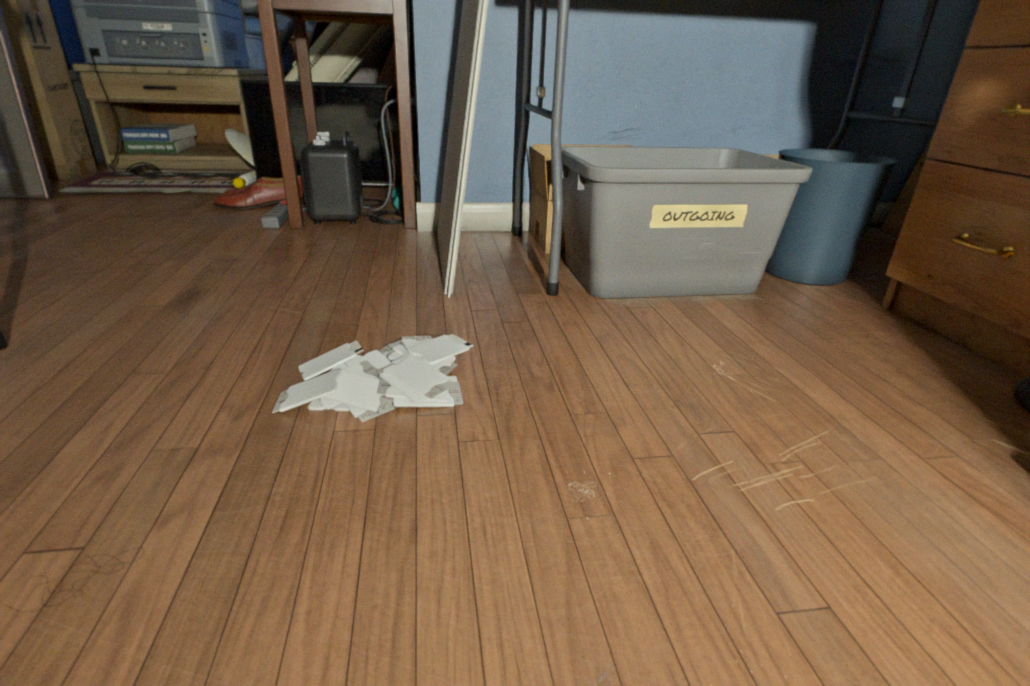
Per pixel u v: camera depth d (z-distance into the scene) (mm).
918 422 857
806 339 1117
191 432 776
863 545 627
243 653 490
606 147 1422
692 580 576
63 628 506
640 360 1013
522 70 1604
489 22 1538
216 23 2371
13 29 2065
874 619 541
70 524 617
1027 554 623
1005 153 984
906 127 1850
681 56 1650
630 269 1247
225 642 498
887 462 765
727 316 1211
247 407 836
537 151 1551
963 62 1053
